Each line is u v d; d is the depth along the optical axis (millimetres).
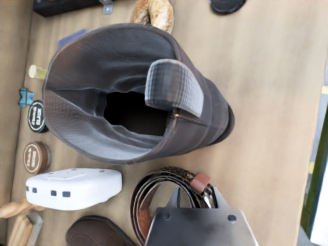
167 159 273
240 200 225
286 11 210
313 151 698
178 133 76
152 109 254
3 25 411
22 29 445
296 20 205
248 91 225
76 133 124
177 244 105
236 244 102
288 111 205
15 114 457
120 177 285
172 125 68
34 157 393
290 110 205
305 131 198
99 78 150
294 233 199
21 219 383
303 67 201
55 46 411
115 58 127
